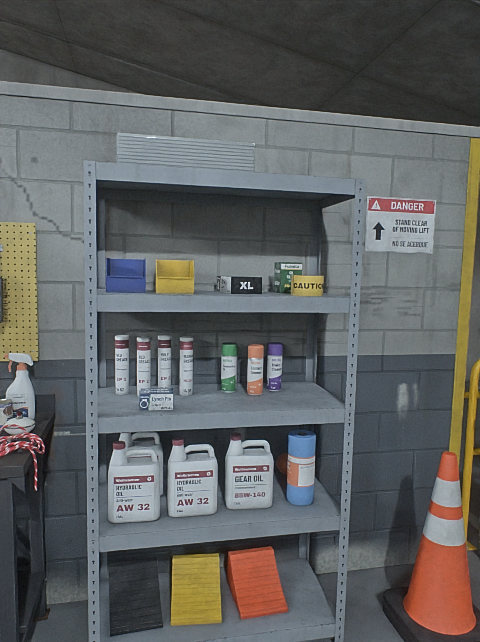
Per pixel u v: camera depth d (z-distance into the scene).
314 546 2.425
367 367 2.381
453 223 2.394
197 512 1.886
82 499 2.162
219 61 4.435
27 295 2.004
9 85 1.919
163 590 2.145
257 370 2.021
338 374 2.353
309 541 2.417
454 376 2.482
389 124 2.261
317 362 2.324
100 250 2.061
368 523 2.475
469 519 3.037
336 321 2.322
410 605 2.053
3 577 1.575
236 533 1.838
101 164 1.600
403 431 2.460
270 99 5.010
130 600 1.981
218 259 2.173
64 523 2.157
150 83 5.331
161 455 2.028
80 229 2.040
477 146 2.372
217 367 2.225
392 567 2.522
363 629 2.076
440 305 2.427
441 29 3.238
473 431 2.663
